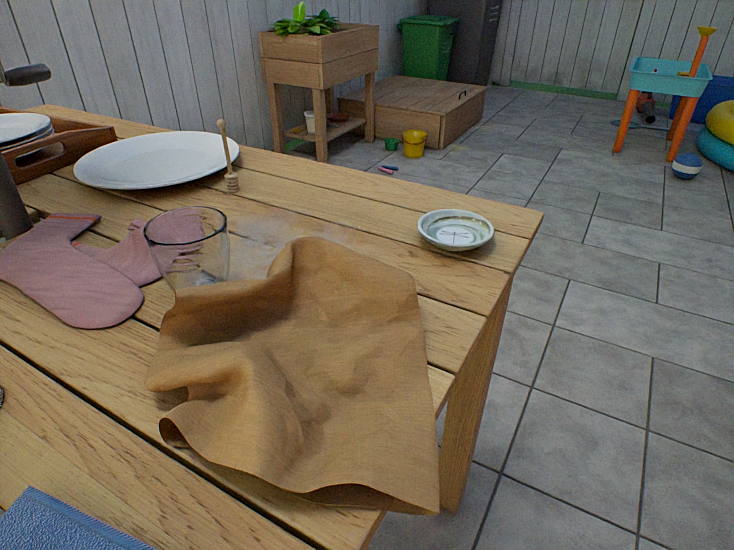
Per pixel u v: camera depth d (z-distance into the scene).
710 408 1.282
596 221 2.209
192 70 2.205
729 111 2.963
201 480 0.322
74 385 0.393
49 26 1.618
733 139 2.681
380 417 0.359
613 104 4.034
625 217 2.245
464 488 1.035
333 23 2.581
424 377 0.401
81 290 0.485
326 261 0.463
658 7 3.659
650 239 2.069
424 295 0.505
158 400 0.380
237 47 2.405
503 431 1.224
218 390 0.370
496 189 2.506
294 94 2.917
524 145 3.102
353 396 0.381
